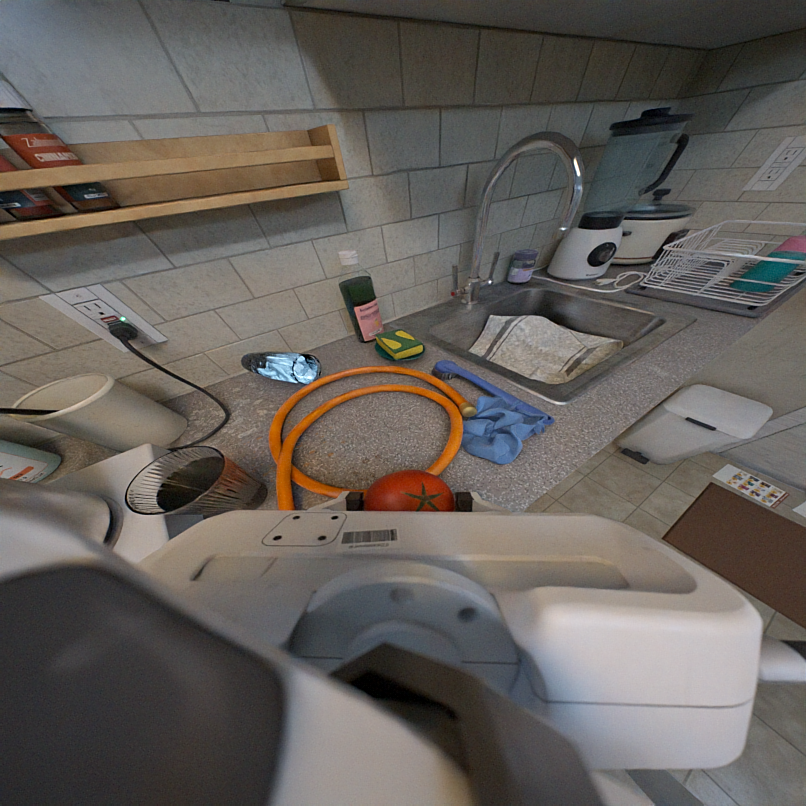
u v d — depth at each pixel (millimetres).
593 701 58
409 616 67
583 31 429
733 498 1065
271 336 542
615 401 419
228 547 98
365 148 401
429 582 66
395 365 540
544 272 854
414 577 67
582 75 500
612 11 370
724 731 59
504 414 362
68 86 247
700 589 68
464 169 508
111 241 331
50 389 357
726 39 553
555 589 65
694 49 595
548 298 764
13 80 232
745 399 964
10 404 393
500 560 92
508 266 795
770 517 1004
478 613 68
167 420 417
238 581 82
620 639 57
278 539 103
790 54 558
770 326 837
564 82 491
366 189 442
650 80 590
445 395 461
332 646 68
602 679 58
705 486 1115
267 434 427
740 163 684
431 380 473
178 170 282
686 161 743
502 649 67
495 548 96
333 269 511
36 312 340
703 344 509
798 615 802
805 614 802
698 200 773
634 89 584
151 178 307
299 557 94
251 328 507
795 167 632
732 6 396
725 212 752
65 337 373
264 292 473
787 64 567
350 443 399
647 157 541
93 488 296
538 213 702
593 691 58
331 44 312
